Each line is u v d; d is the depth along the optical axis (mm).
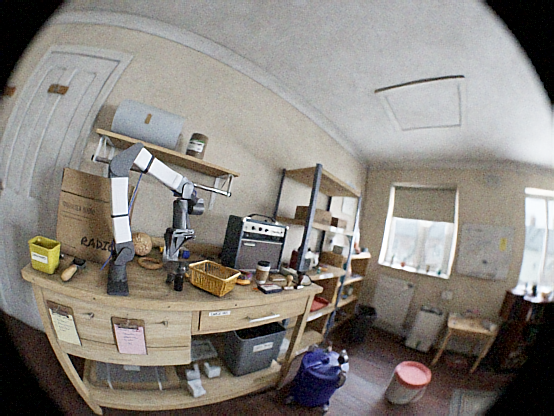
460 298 1091
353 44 718
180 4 472
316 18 599
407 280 1728
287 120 1446
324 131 1784
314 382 653
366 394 693
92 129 573
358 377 913
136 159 406
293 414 571
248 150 1236
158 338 407
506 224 771
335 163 1937
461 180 1364
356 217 1561
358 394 711
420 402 404
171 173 523
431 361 852
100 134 496
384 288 1869
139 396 323
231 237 894
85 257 390
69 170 334
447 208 1559
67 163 496
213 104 1032
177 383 500
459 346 814
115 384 286
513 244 637
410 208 1991
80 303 251
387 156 2052
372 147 1966
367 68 877
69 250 343
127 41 533
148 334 387
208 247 1063
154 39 654
